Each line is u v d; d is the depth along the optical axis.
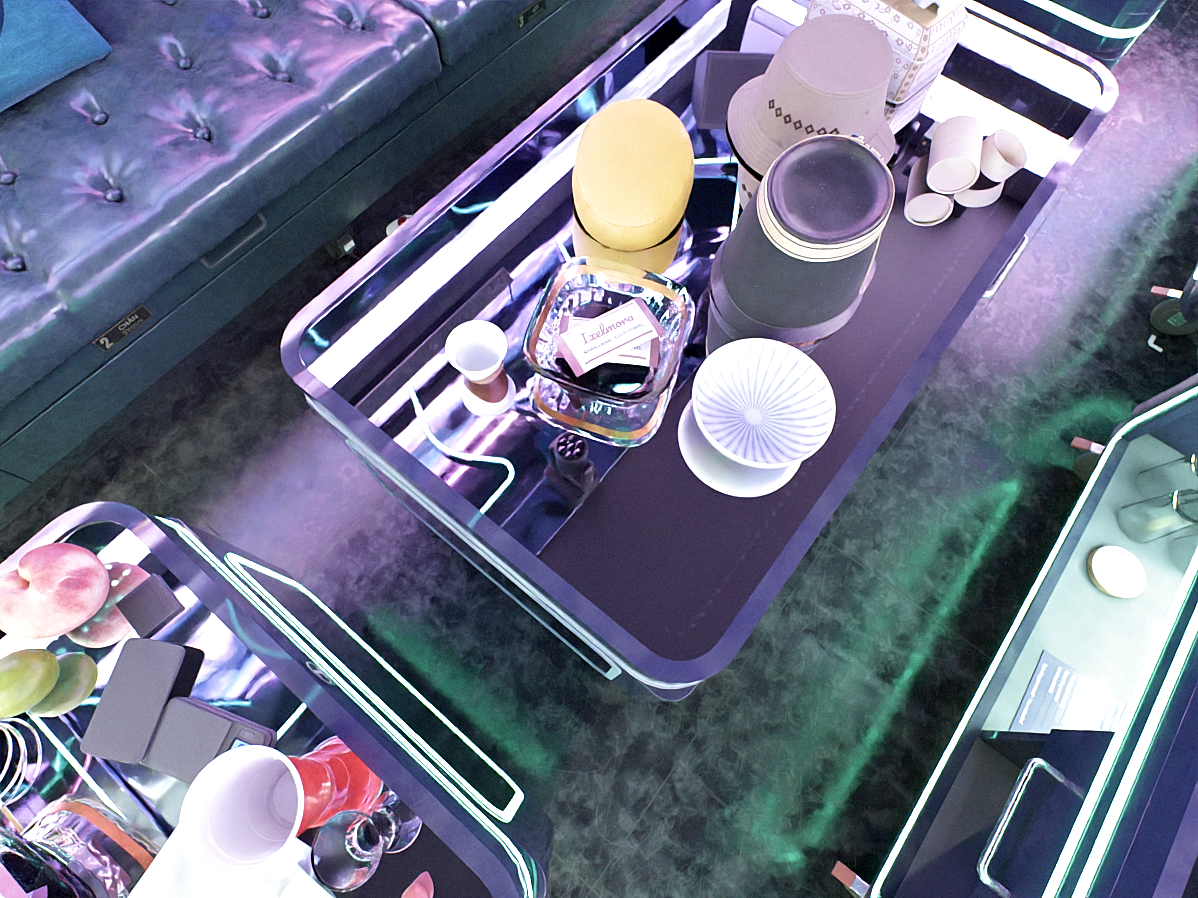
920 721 1.212
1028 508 1.377
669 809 1.147
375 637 1.247
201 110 1.191
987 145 0.898
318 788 0.572
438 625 1.258
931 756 1.189
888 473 1.400
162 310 1.243
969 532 1.354
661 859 1.118
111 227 1.077
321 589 1.279
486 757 1.006
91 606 0.640
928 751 1.192
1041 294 1.589
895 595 1.300
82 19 1.191
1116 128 1.811
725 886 1.105
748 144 0.920
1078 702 1.074
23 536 1.306
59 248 1.059
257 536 1.317
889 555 1.331
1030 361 1.516
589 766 1.170
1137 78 1.890
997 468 1.410
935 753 1.191
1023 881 0.743
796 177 0.710
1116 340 1.543
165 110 1.182
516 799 0.895
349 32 1.275
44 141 1.144
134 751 0.608
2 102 1.153
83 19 1.193
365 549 1.312
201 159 1.138
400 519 1.337
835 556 1.328
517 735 1.187
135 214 1.095
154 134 1.157
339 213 1.454
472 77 1.530
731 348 0.758
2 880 0.536
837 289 0.742
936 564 1.326
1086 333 1.549
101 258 1.061
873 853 1.128
